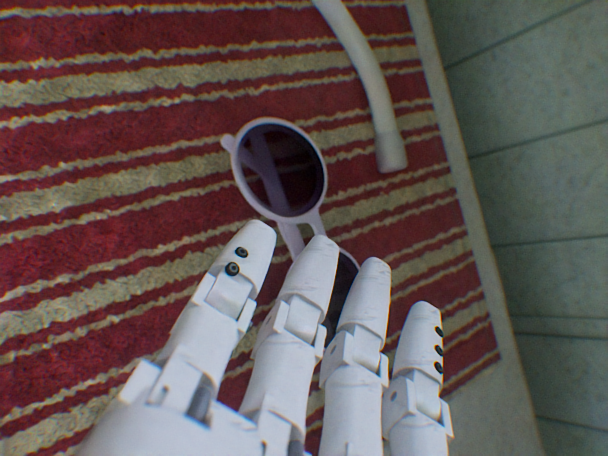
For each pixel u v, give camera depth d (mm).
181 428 73
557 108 444
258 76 312
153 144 271
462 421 384
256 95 310
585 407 500
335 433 109
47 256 238
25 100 239
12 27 240
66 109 249
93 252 249
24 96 239
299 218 291
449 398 374
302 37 334
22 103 239
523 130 475
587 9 405
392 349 349
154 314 262
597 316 466
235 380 283
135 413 74
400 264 361
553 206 470
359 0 365
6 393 223
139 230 262
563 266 478
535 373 535
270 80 316
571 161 446
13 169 234
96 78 258
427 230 379
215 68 296
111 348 249
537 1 433
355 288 155
